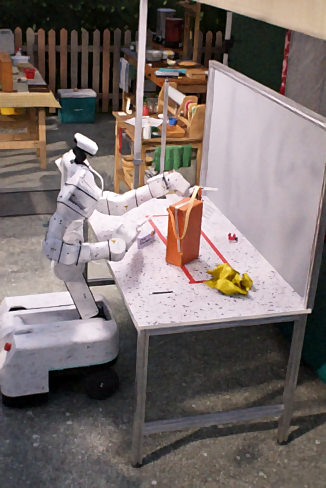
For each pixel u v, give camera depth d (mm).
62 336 3336
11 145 6716
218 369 3809
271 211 3309
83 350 3335
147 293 3018
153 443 3223
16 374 3272
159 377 3711
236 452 3195
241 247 3524
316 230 2837
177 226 3205
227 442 3256
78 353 3332
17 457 3087
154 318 2824
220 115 3888
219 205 3987
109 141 7854
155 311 2877
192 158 7422
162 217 3841
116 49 8660
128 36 8640
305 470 3107
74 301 3448
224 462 3129
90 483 2965
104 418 3371
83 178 3060
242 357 3931
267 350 4012
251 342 4084
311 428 3382
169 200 4094
